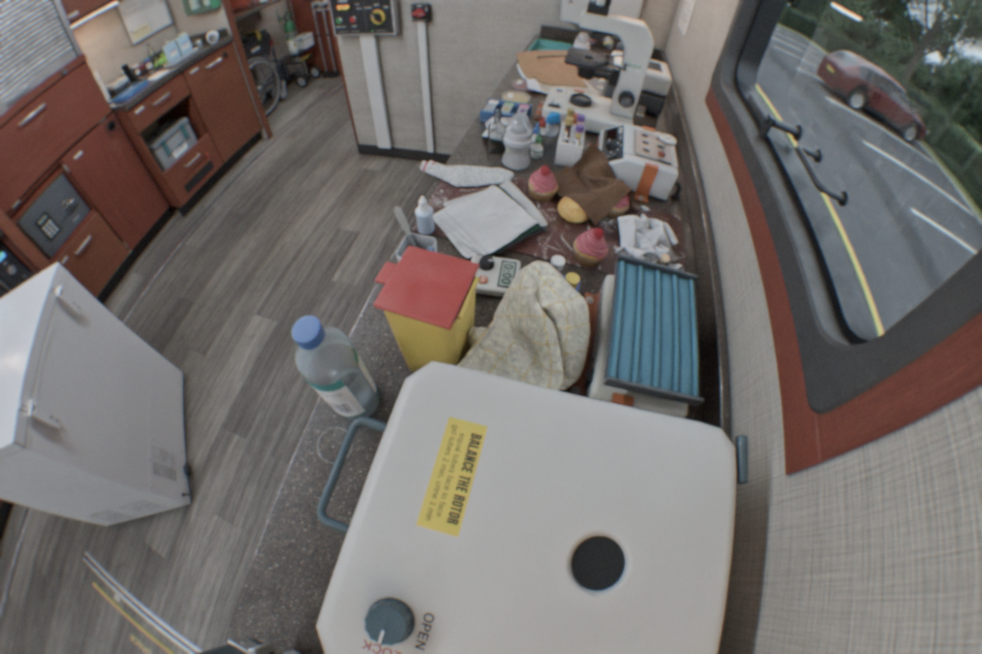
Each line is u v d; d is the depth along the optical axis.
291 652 0.315
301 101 2.911
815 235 0.401
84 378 0.796
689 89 0.983
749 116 0.613
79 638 0.697
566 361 0.526
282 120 2.717
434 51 1.693
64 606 0.752
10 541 0.802
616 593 0.253
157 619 0.869
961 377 0.144
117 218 1.578
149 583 0.942
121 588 0.894
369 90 1.919
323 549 0.426
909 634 0.111
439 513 0.287
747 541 0.356
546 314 0.528
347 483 0.478
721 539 0.274
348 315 1.683
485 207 0.755
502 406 0.342
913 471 0.171
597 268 0.701
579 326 0.518
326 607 0.239
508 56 1.642
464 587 0.256
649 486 0.303
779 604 0.258
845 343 0.305
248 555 1.090
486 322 0.630
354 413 0.499
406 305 0.419
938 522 0.132
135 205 1.685
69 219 1.270
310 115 2.741
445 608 0.245
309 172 2.280
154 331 1.575
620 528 0.284
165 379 1.289
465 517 0.287
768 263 0.467
